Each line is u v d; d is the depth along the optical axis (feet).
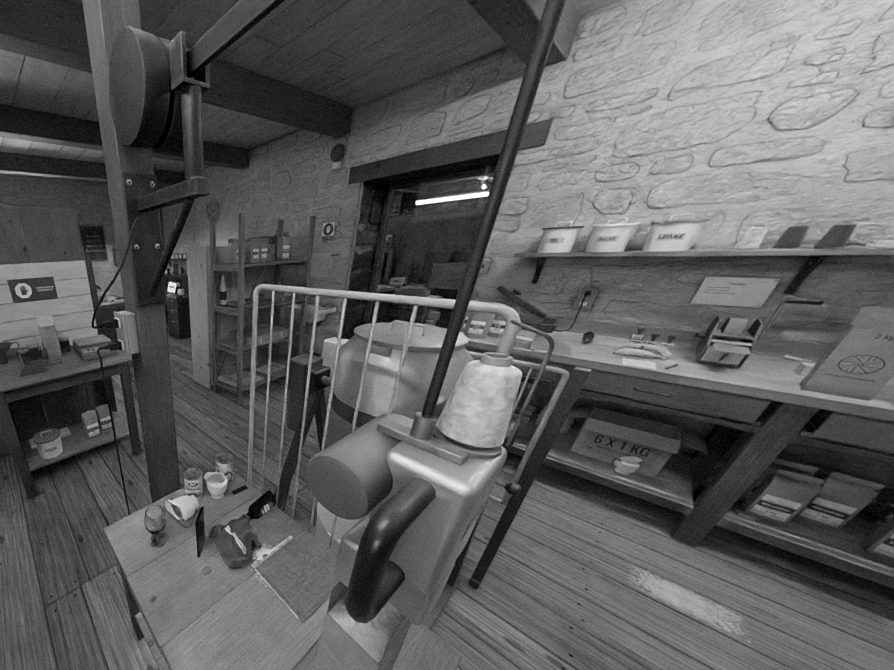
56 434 7.172
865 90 4.375
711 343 5.604
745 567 4.833
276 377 11.283
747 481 4.629
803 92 4.684
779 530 4.608
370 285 12.117
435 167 8.459
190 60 1.775
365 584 1.076
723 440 5.772
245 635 2.542
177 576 3.027
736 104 5.073
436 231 20.314
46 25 5.085
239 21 1.458
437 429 1.370
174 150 2.375
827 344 4.959
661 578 4.734
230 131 11.170
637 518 5.736
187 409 10.387
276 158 12.263
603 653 3.920
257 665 2.356
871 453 3.901
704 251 5.225
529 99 0.827
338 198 10.706
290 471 4.750
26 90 7.816
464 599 4.574
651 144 5.772
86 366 6.542
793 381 4.461
